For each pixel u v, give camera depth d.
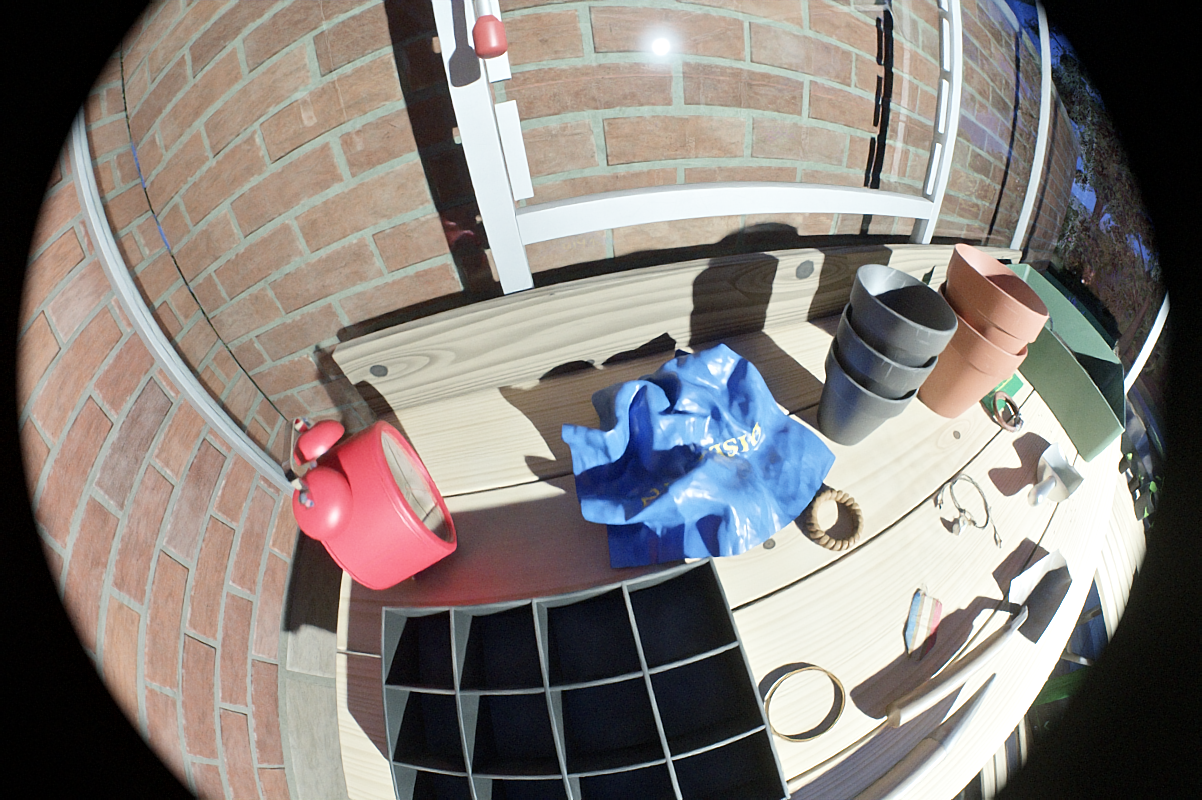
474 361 0.333
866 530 0.197
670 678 0.153
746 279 0.327
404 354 0.308
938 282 0.390
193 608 0.168
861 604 0.158
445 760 0.101
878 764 0.061
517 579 0.217
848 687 0.118
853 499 0.210
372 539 0.158
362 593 0.204
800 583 0.184
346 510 0.145
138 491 0.145
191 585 0.187
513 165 0.251
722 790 0.087
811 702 0.120
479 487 0.277
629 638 0.177
